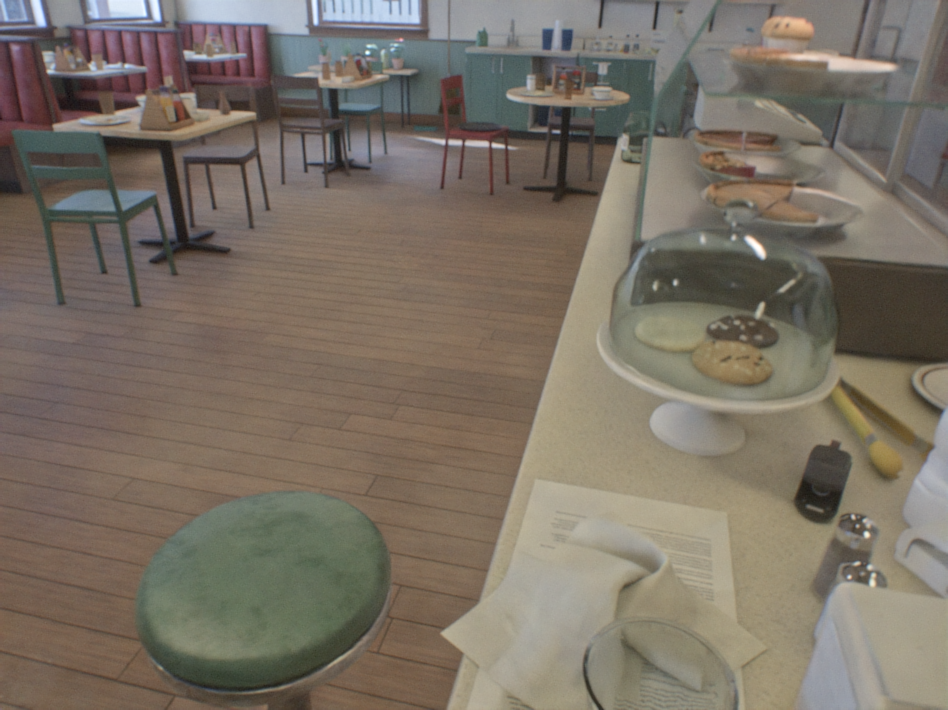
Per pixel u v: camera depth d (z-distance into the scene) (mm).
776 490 759
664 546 676
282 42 8219
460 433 2477
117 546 1942
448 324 3293
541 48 7445
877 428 874
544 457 804
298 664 858
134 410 2568
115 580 1830
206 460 2304
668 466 794
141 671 1588
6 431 2430
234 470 2259
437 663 1623
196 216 4769
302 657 859
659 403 917
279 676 851
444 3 7617
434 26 7748
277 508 1078
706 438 820
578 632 539
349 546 1009
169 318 3289
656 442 836
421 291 3651
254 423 2507
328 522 1052
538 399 2697
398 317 3352
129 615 1729
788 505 737
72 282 3662
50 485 2173
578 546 659
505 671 543
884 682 387
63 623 1703
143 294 3539
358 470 2273
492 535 2012
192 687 860
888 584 639
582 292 1257
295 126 5435
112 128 3548
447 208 5077
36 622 1704
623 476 775
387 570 995
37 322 3219
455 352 3036
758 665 558
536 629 566
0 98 5256
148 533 1991
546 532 691
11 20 6354
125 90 6896
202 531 1032
